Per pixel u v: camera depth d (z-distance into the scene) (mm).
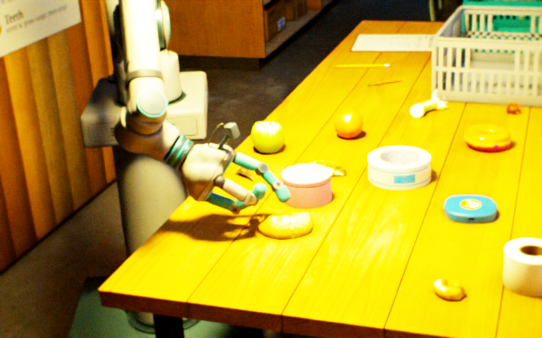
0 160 3044
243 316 1324
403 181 1694
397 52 2691
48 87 3298
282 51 5917
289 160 1884
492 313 1270
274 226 1531
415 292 1337
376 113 2150
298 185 1626
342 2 7376
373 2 7308
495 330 1229
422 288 1347
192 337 2135
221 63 5553
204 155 1501
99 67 3656
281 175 1662
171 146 1506
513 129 1992
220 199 1560
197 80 2134
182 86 2092
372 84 2368
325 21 6721
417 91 2303
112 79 2158
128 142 1501
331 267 1425
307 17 6397
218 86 5207
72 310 2856
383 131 2025
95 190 3704
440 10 6876
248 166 1564
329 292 1351
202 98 2001
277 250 1492
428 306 1297
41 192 3307
